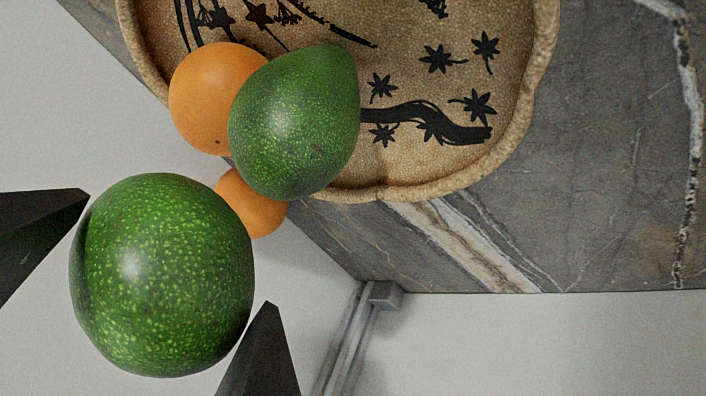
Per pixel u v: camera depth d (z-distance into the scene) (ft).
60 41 1.003
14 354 0.843
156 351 0.368
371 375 1.477
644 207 0.855
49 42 0.982
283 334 0.425
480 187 1.002
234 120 0.615
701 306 0.955
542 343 1.172
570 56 0.666
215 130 0.753
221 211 0.452
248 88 0.615
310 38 0.781
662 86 0.639
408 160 0.893
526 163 0.889
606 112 0.720
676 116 0.668
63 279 0.948
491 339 1.283
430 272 1.432
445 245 1.262
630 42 0.607
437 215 1.155
